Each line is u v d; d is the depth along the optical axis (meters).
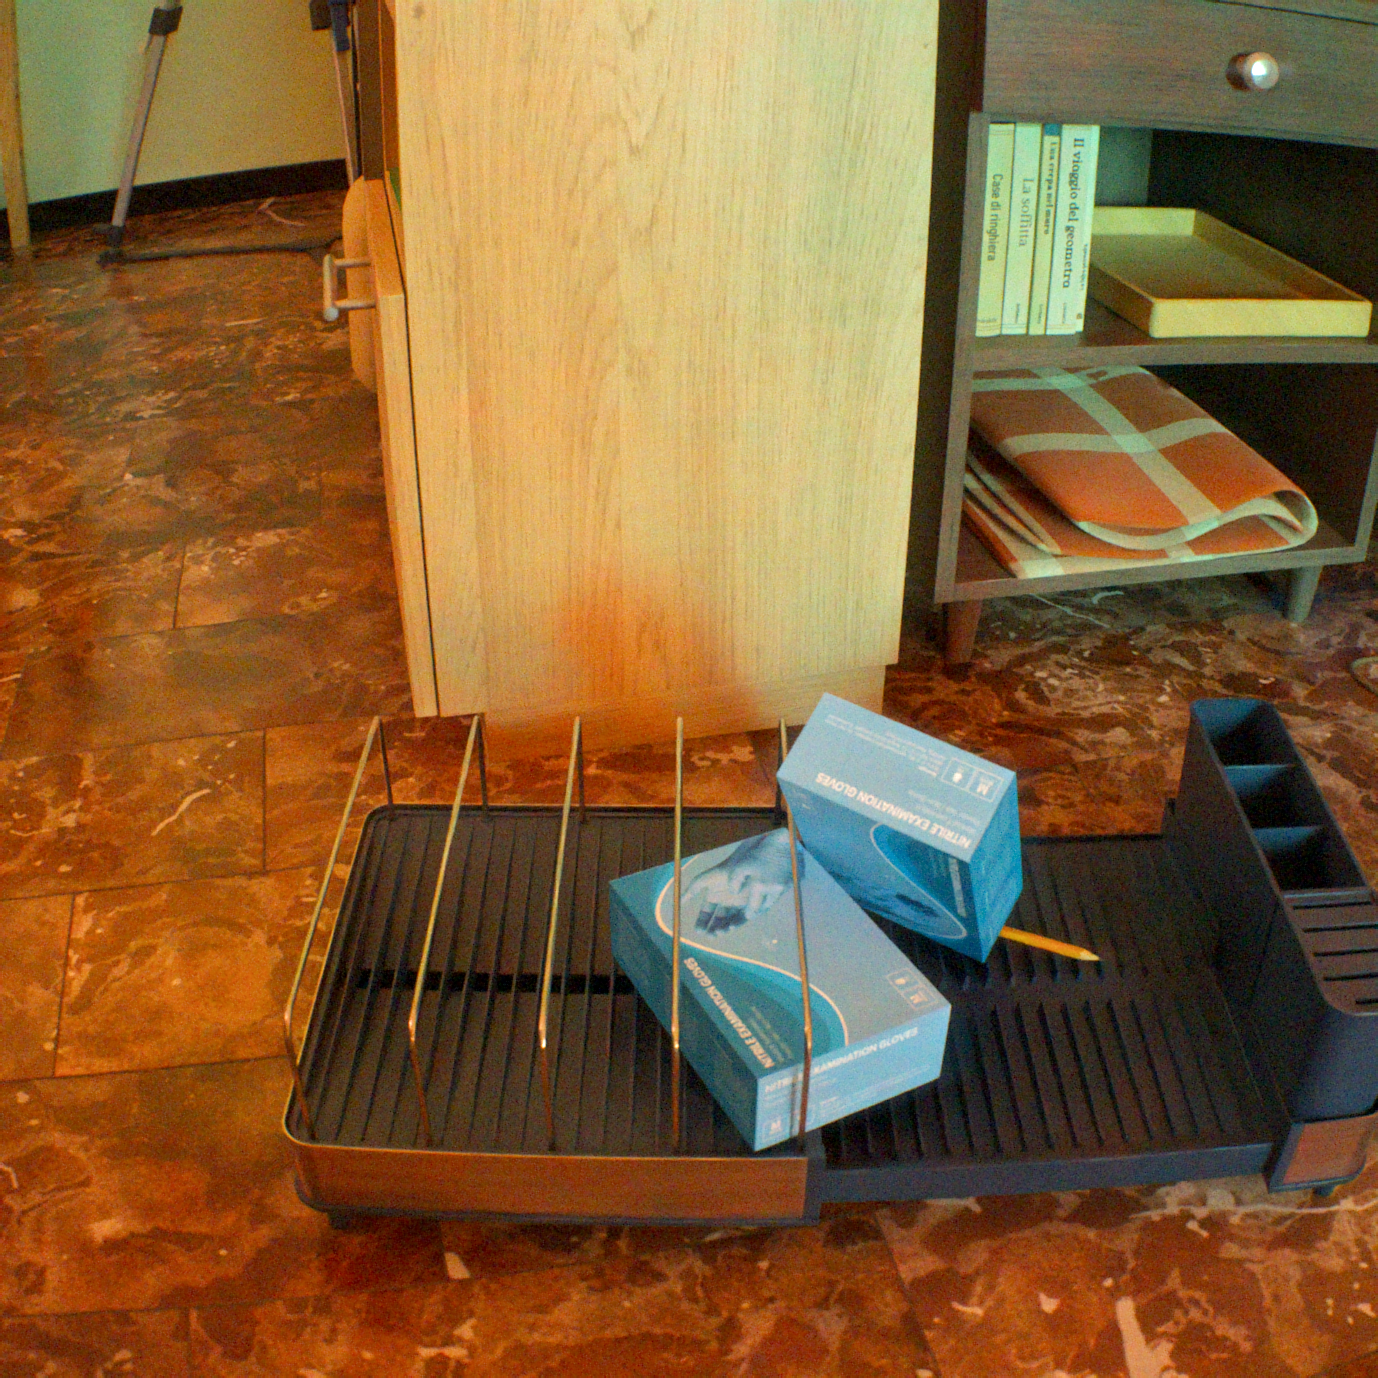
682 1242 0.827
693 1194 0.782
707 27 0.959
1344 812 1.176
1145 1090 0.839
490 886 0.976
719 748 1.254
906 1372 0.747
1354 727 1.286
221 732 1.267
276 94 2.875
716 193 1.026
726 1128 0.795
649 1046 0.858
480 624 1.163
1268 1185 0.794
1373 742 1.265
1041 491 1.326
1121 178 1.648
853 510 1.187
